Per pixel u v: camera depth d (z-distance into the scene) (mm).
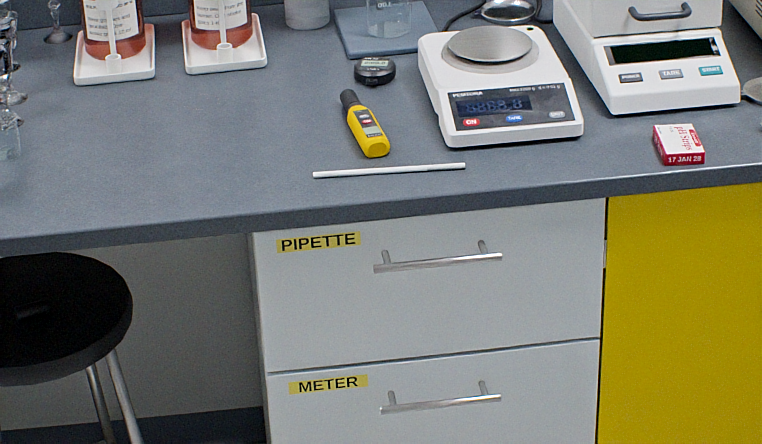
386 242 2079
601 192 2073
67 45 2511
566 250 2123
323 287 2101
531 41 2267
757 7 2394
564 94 2178
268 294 2095
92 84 2371
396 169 2091
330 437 2226
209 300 2863
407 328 2151
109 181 2106
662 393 2268
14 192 2090
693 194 2107
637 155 2115
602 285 2177
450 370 2195
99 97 2335
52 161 2163
